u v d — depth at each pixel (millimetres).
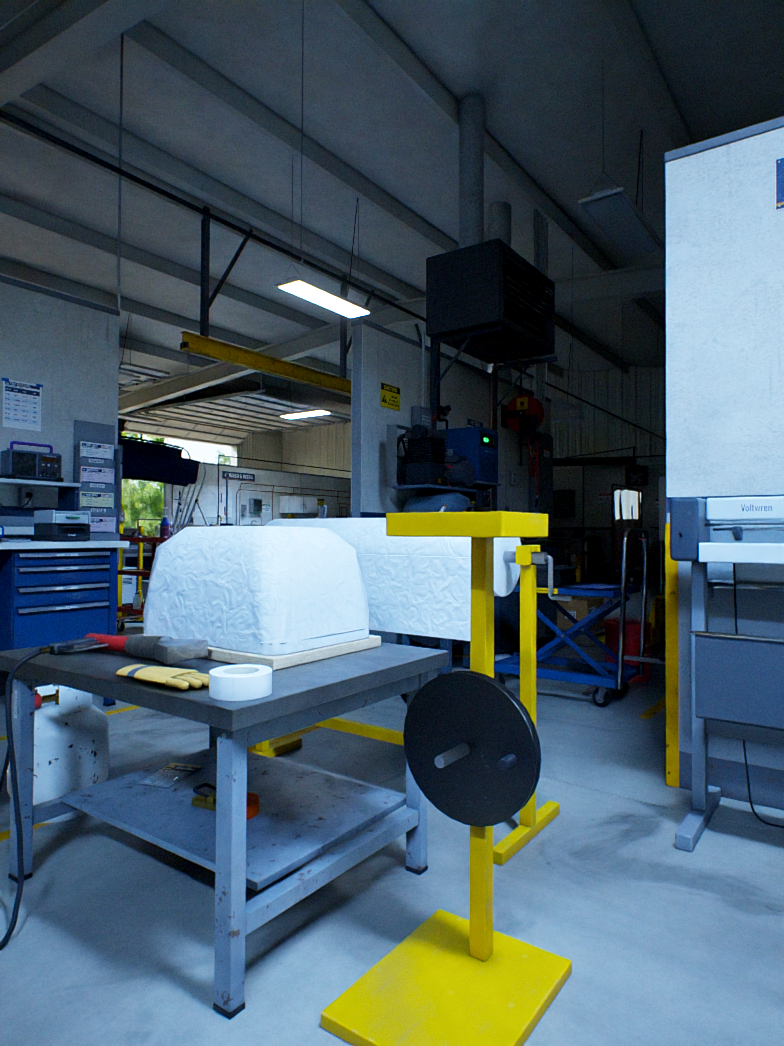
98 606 3565
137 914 1659
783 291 2336
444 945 1493
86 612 3510
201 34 4830
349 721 2520
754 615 2368
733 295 2429
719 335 2453
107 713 3481
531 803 2072
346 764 2739
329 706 1556
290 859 1537
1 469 3731
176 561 1881
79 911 1671
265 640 1660
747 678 1934
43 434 4041
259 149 6359
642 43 4545
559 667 4746
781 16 4227
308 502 16337
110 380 4402
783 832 2137
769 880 1840
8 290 3882
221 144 6302
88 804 1839
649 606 8771
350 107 5550
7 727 1680
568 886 1802
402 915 1661
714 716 1982
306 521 2601
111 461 4379
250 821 1737
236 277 9579
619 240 5408
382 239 8324
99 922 1624
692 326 2508
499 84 5130
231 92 5455
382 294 10519
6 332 3872
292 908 1689
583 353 13506
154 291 9827
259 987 1396
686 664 2496
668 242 2565
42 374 4039
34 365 4001
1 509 3842
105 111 5967
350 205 7441
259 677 1347
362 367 4586
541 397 6975
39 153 6557
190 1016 1311
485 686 1386
